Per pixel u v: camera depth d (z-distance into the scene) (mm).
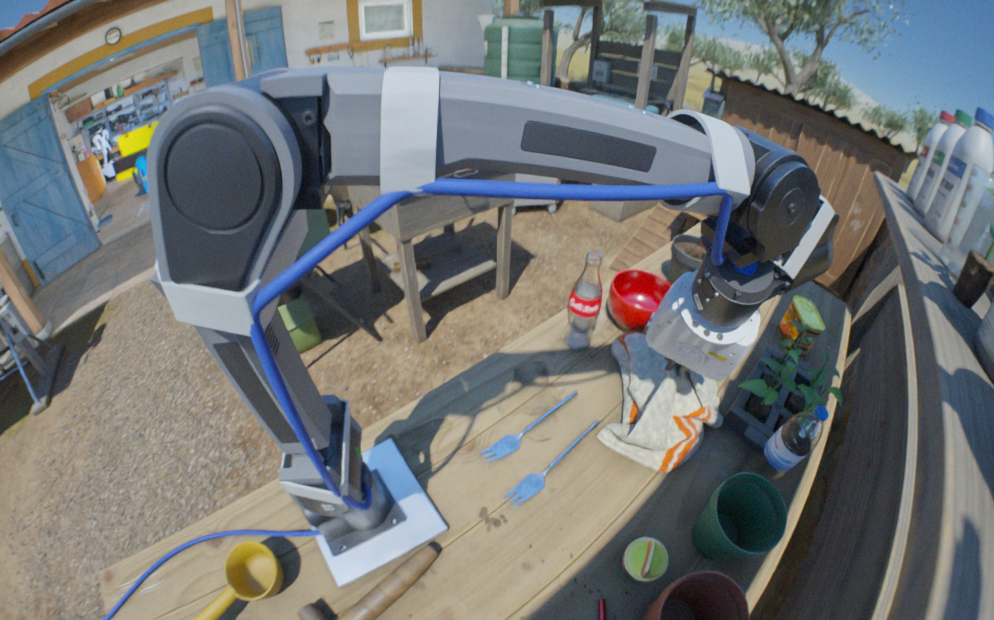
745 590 296
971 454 60
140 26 1909
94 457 1060
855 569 207
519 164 138
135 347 1658
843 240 1365
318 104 109
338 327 1865
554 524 389
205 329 154
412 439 475
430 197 1375
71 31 847
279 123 95
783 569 509
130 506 949
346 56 3824
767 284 215
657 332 345
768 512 316
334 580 322
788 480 399
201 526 337
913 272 179
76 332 1708
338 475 258
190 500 1057
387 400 1530
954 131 216
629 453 455
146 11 1853
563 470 444
